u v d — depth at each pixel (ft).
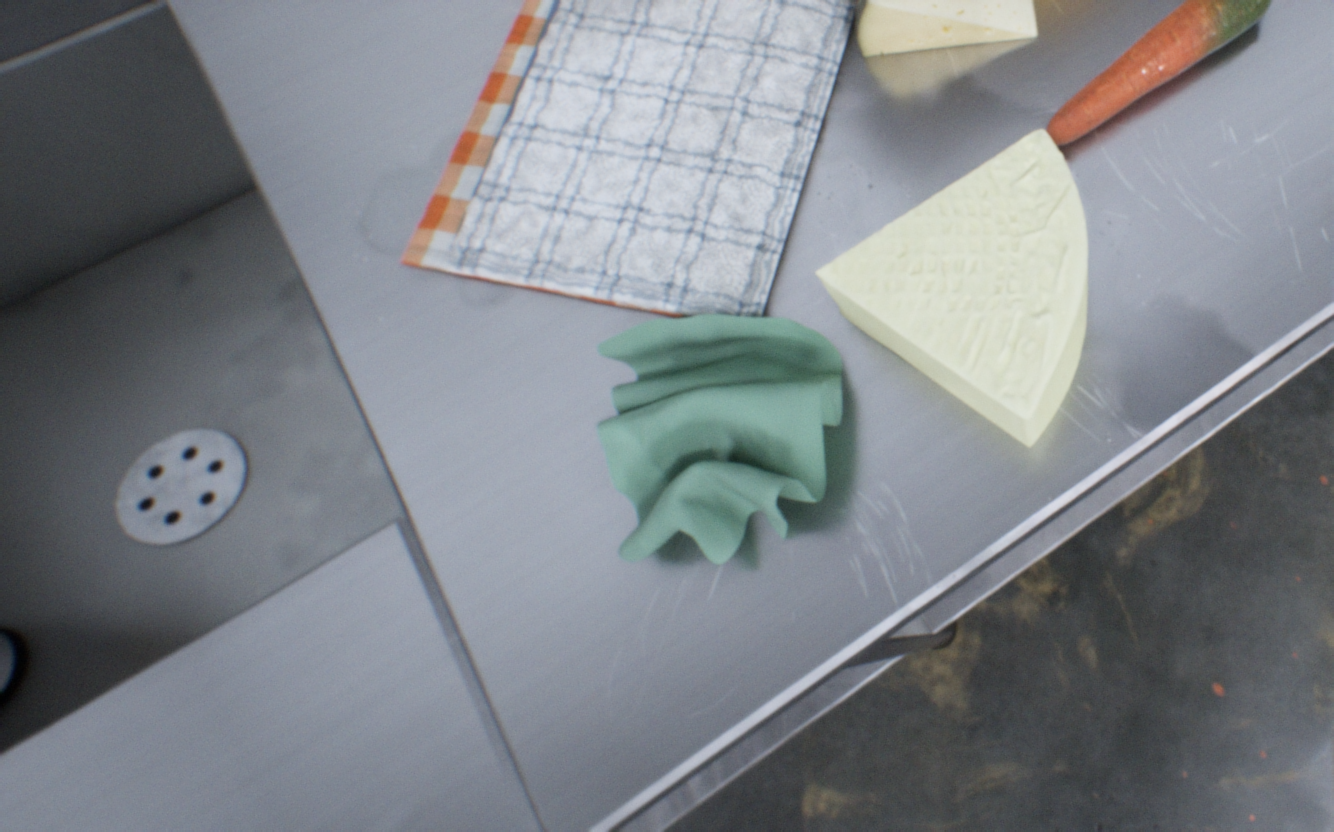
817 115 1.621
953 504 1.413
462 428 1.450
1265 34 1.708
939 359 1.267
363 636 1.345
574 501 1.412
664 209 1.531
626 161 1.562
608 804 1.271
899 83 1.669
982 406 1.380
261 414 2.121
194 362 2.163
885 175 1.606
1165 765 3.879
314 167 1.607
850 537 1.396
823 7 1.685
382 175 1.602
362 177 1.601
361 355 1.491
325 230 1.566
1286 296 1.532
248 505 2.051
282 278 2.236
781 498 1.415
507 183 1.547
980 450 1.442
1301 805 3.829
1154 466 3.577
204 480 2.064
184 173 2.193
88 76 1.918
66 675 1.936
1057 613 4.087
